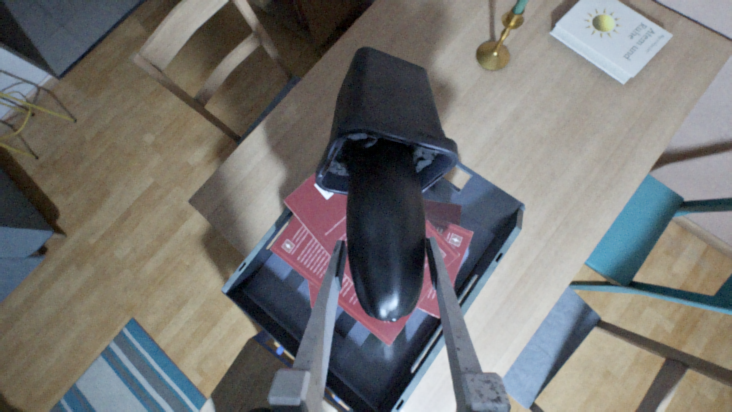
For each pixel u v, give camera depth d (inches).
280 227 15.13
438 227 13.56
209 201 29.38
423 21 31.94
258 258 15.21
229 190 29.47
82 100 68.99
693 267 51.03
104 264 59.76
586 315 34.98
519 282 25.45
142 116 66.70
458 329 4.66
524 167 27.59
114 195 62.96
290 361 52.95
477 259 15.48
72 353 56.38
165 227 60.44
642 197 37.38
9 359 57.11
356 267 6.98
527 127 28.41
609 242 36.54
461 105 29.45
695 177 43.72
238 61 37.95
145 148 64.84
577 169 27.15
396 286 6.37
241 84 66.44
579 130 27.93
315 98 30.95
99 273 59.43
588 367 49.03
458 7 31.96
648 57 27.72
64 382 55.33
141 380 53.98
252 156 30.08
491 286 25.56
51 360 56.42
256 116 64.36
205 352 54.46
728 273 50.39
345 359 14.94
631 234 36.53
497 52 29.31
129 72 69.65
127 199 62.51
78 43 72.80
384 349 14.90
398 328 12.46
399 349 14.84
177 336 55.50
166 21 29.30
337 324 15.35
